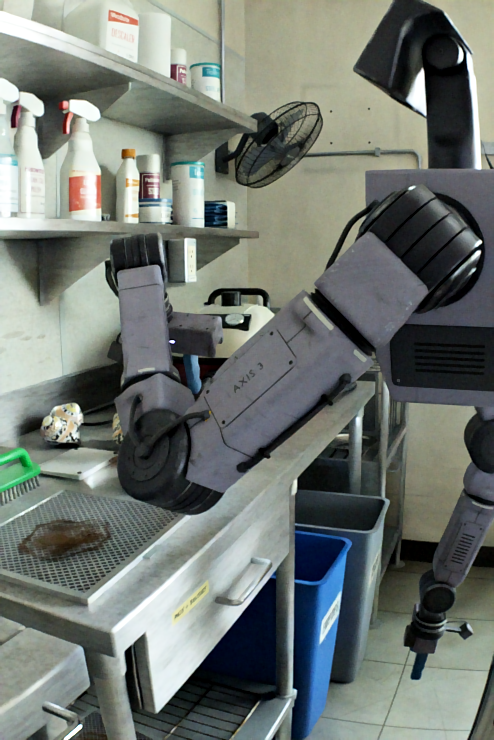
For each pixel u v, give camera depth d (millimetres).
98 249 1386
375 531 1640
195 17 2090
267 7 2453
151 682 714
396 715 1579
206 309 1721
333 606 1521
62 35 1028
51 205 1470
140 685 721
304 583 1374
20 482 1000
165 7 1875
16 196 1051
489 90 2189
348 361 581
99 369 1657
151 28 1460
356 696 1695
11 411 1341
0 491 952
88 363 1652
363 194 2442
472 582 2347
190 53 2071
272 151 2263
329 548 1615
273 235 2604
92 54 1122
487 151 2220
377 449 2498
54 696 519
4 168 1013
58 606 665
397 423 2528
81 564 759
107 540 833
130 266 813
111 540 834
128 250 813
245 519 965
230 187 2454
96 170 1265
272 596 1425
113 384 1722
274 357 598
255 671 1498
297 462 1204
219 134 1884
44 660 538
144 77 1307
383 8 2279
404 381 727
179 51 1700
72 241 1409
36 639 574
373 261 555
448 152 743
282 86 2490
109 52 1174
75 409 1385
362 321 558
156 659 725
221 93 2303
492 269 643
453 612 2137
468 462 2440
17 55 1021
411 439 2515
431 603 1076
